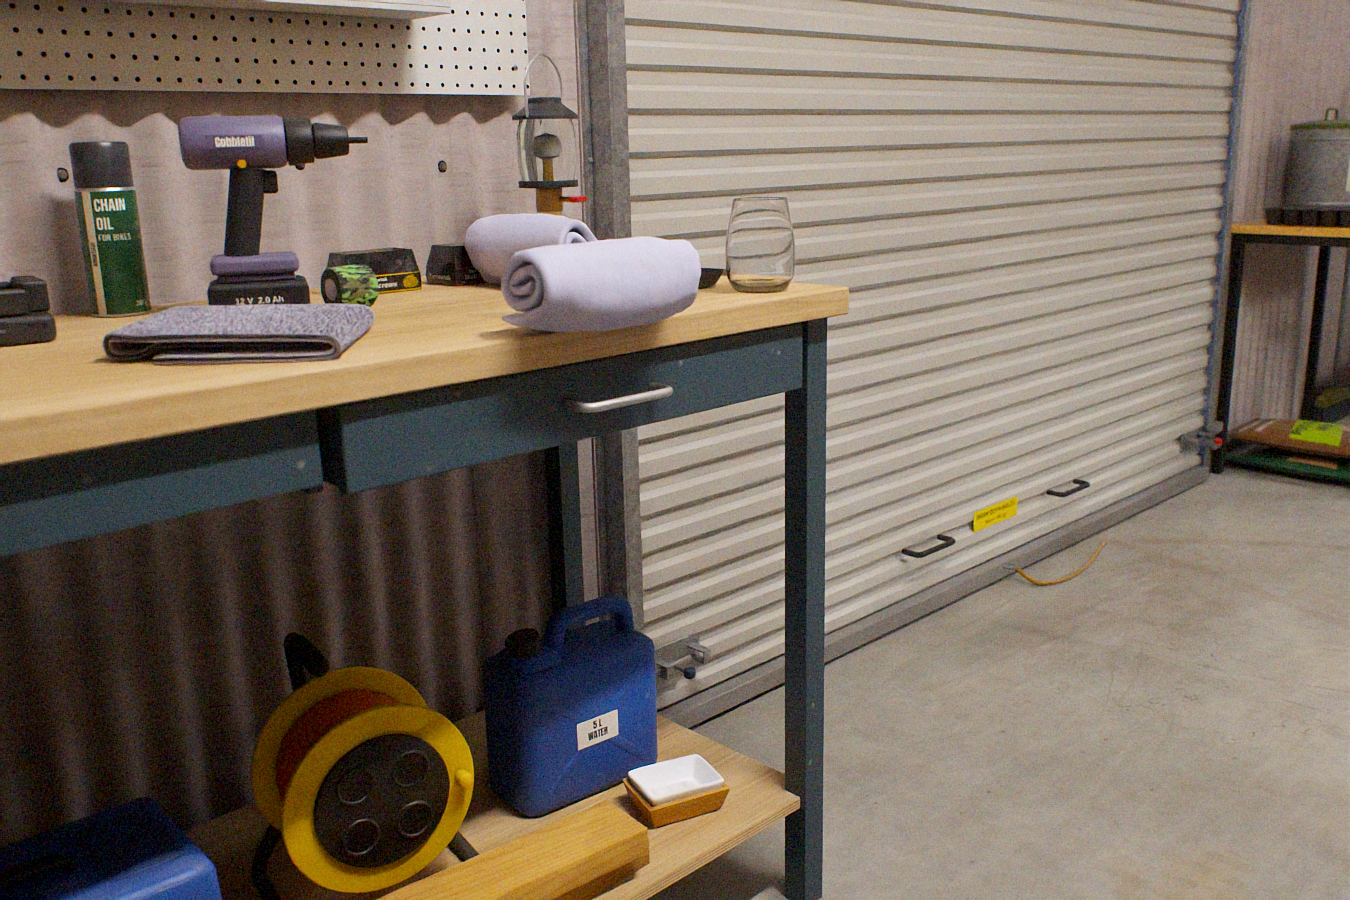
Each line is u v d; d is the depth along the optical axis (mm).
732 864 1860
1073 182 3016
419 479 1871
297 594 1756
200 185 1559
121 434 942
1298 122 4057
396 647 1892
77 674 1555
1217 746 2184
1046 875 1815
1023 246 2896
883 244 2500
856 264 2466
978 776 2100
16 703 1509
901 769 2128
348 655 1835
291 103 1629
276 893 1487
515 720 1632
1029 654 2587
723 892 1791
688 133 2067
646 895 1514
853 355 2498
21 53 1358
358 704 1491
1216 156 3554
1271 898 1750
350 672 1526
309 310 1214
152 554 1582
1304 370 4532
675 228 2082
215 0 1425
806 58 2242
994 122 2731
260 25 1540
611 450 2073
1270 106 3885
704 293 1515
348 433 1094
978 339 2835
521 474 1992
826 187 2357
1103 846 1886
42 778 1539
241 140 1322
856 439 2547
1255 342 4132
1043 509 3173
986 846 1893
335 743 1393
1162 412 3606
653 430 2125
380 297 1546
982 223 2748
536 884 1407
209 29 1497
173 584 1619
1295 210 3624
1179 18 3252
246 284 1356
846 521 2590
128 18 1430
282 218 1630
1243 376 4108
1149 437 3568
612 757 1727
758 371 1471
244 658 1715
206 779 1705
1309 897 1750
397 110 1739
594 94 1931
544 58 1884
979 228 2740
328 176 1666
